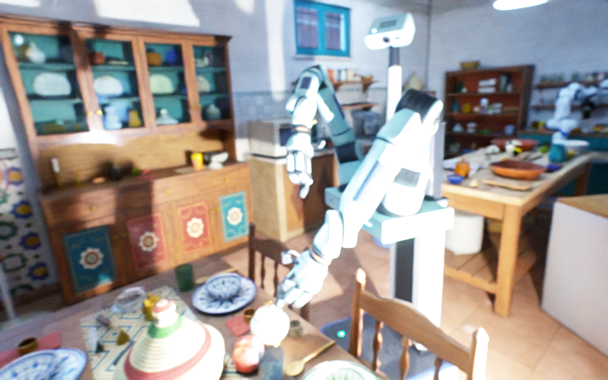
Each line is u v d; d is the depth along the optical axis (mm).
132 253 2616
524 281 2564
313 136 3576
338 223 776
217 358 843
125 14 2724
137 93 2860
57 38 2467
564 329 2065
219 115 3165
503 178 2374
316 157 3538
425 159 1072
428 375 1460
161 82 2959
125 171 2889
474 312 2234
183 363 786
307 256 832
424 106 787
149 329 816
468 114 5027
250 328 1086
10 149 2401
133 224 2587
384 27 1266
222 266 1510
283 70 3811
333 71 4092
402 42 1254
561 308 2108
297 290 813
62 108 2546
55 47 2469
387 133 780
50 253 2647
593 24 4061
